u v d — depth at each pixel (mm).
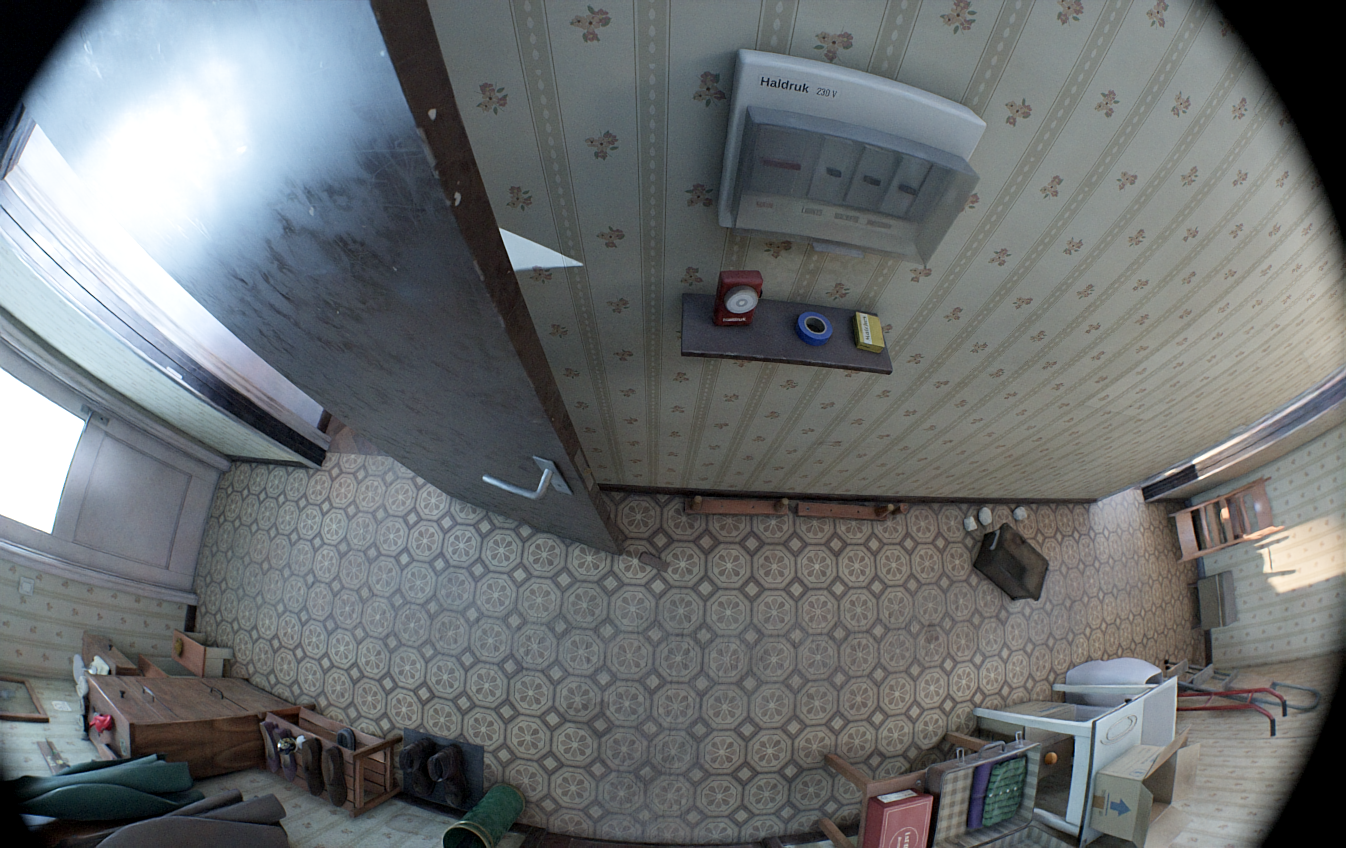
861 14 236
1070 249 421
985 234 460
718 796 1295
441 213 226
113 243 528
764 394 990
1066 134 264
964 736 1221
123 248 578
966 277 550
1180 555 1515
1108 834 482
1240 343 361
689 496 1789
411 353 448
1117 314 498
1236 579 1029
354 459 1861
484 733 1387
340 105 147
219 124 144
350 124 160
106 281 523
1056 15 140
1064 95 220
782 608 1597
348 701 1393
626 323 775
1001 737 1163
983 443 1136
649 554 1692
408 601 1594
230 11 67
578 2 258
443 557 1677
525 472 821
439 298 323
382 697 1416
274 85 125
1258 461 857
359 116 155
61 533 657
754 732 1400
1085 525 1673
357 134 168
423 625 1556
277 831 569
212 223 263
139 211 239
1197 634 1246
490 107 370
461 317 344
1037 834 662
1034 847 622
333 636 1507
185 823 338
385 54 119
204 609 1483
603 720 1427
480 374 447
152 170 175
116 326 608
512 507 1373
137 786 337
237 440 1538
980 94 273
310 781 942
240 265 340
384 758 1221
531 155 442
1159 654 1272
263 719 1067
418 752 1217
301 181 206
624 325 781
